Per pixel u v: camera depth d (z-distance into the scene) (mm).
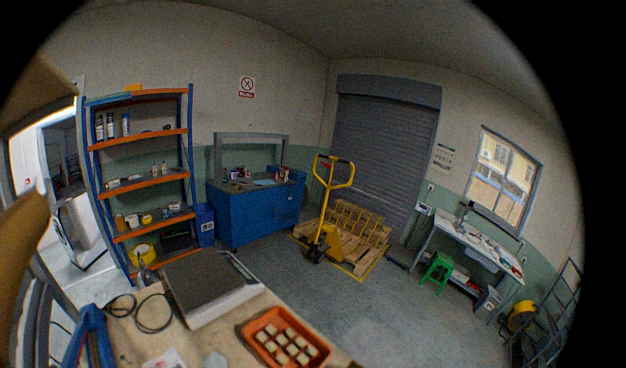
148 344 419
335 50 1745
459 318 1332
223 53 1242
